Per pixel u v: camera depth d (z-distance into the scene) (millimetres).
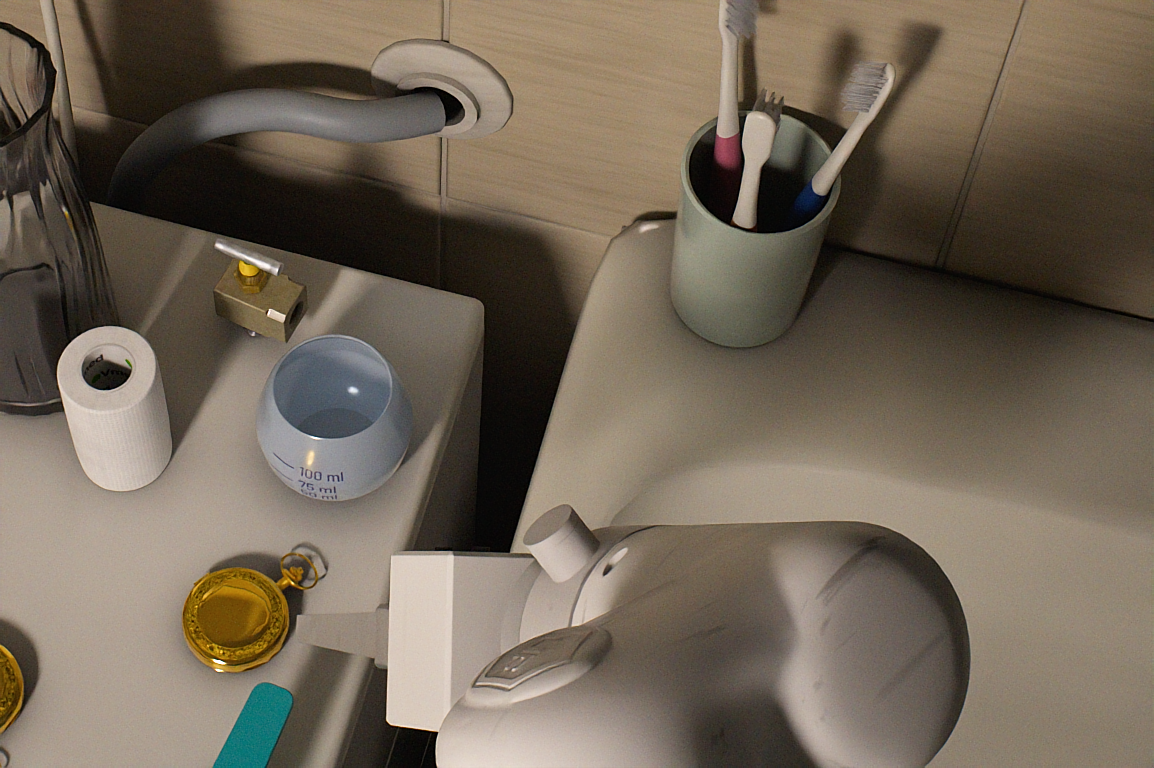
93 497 979
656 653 551
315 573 950
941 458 992
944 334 1035
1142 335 1035
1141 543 973
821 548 583
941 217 1031
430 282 1200
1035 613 1031
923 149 997
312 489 953
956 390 1015
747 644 559
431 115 1041
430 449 998
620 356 1025
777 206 1034
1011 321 1040
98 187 1223
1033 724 1046
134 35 1102
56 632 936
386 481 987
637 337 1032
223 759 863
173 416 1006
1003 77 947
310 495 961
